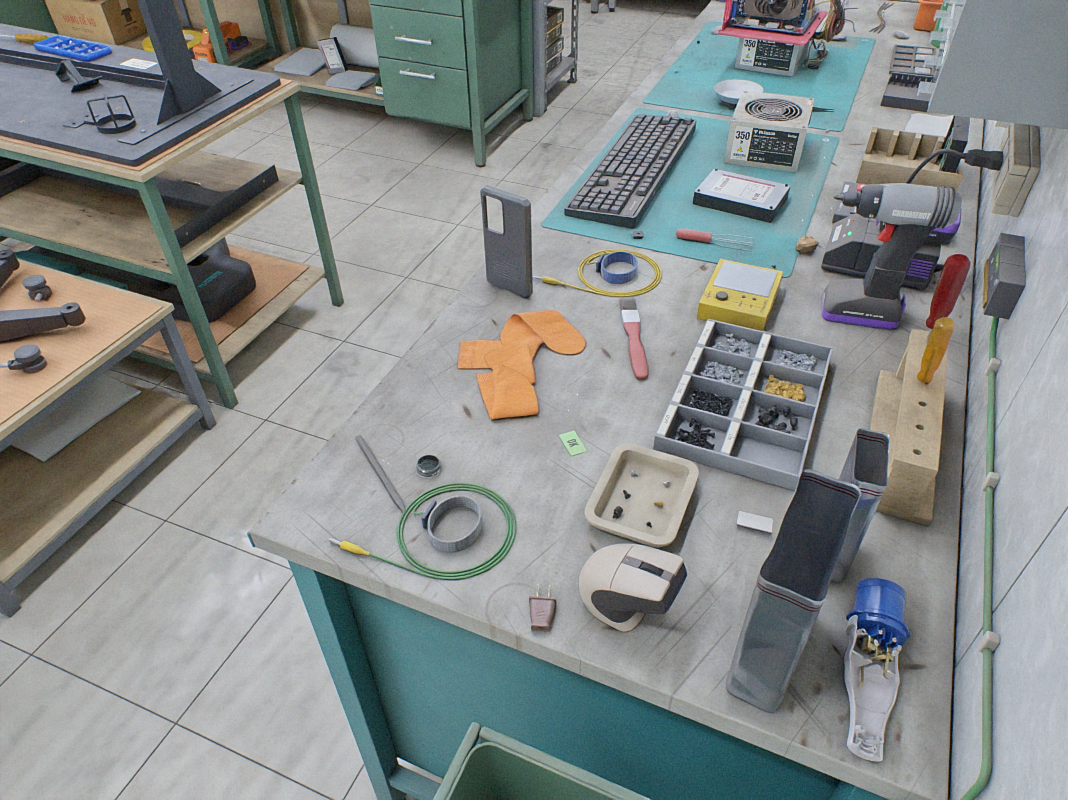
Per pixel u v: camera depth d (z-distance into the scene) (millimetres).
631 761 1020
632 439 1000
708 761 934
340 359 2465
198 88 1994
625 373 1096
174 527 1984
